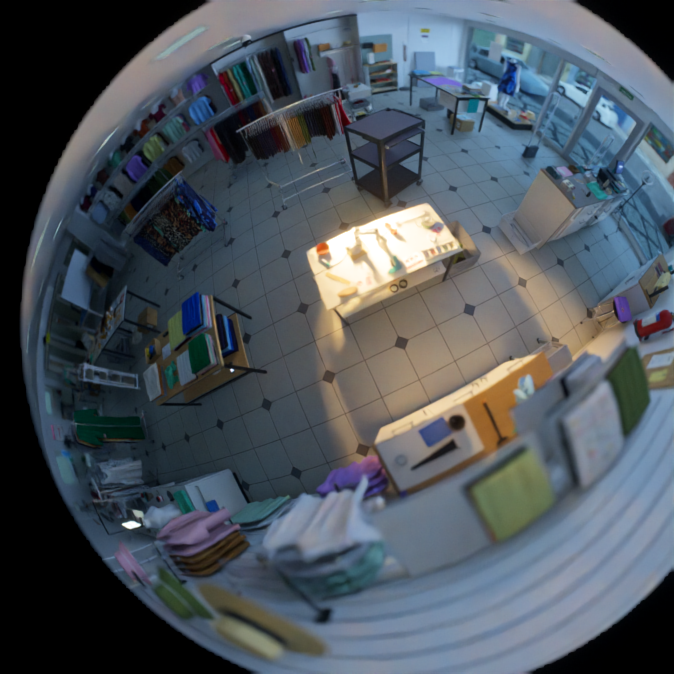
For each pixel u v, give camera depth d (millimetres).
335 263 1828
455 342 2282
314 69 2535
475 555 498
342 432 2097
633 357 597
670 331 792
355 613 326
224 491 1600
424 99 3380
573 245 2556
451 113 3223
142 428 2038
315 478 1973
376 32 2108
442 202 2734
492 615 196
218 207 2979
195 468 1942
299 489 1937
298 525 700
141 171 2109
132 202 1849
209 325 1594
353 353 2289
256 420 2131
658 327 891
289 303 2447
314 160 3087
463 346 2269
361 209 2737
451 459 1275
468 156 3010
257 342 2348
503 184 2835
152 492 1076
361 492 884
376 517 572
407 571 533
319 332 2353
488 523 505
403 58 2930
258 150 1851
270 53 1797
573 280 2419
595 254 2521
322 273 1810
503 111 3300
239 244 2710
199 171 3477
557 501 538
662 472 230
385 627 246
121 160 1411
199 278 2619
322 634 203
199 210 1991
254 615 131
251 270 2585
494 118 3464
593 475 481
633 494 279
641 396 552
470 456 1274
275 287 2505
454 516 562
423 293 2421
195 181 3364
